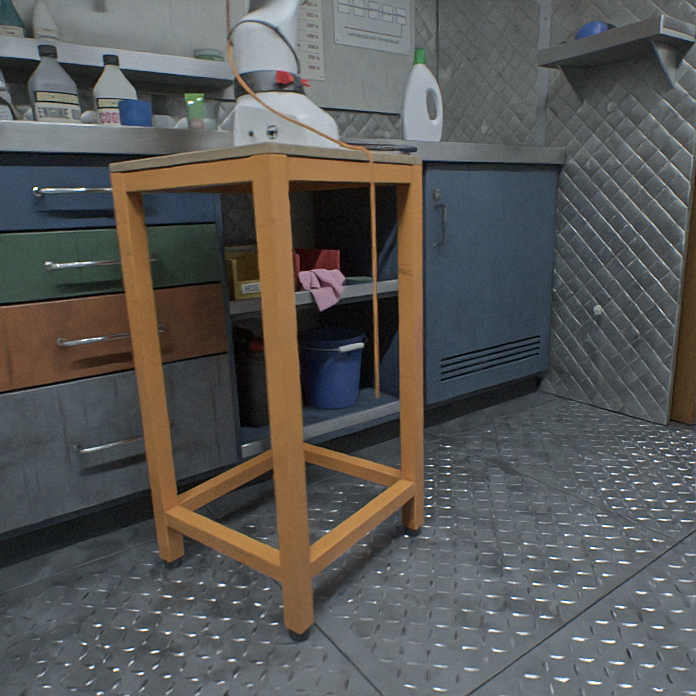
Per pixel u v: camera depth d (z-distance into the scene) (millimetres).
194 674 903
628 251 1814
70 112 1374
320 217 2080
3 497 1131
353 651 937
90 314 1165
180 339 1284
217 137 1232
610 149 1808
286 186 802
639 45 1572
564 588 1071
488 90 2154
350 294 1567
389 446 1739
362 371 2021
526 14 1971
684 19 1577
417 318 1144
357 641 959
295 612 944
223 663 923
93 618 1038
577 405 2028
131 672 912
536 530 1264
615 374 1920
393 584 1101
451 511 1356
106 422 1221
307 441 1563
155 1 1675
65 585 1135
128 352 1223
